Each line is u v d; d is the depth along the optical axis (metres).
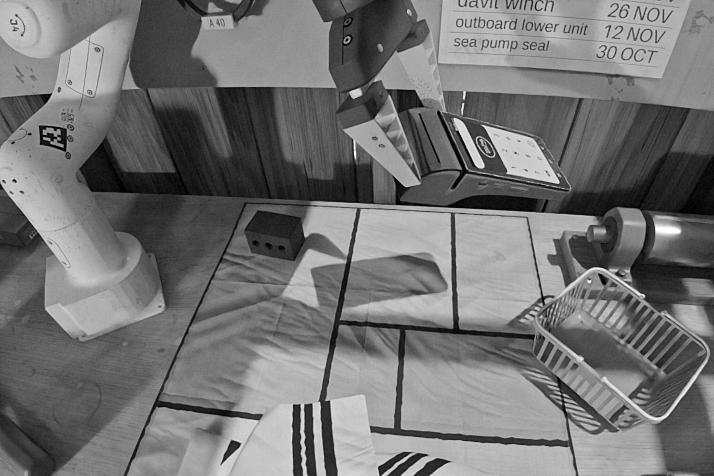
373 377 0.524
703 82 0.513
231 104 0.744
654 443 0.451
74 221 0.480
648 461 0.438
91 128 0.489
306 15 0.522
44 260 0.682
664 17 0.463
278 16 0.526
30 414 0.493
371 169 0.815
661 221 0.542
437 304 0.598
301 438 0.466
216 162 0.844
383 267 0.649
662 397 0.448
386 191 0.738
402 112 0.380
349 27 0.271
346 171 0.825
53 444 0.467
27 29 0.294
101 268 0.538
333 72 0.274
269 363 0.541
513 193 0.388
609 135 0.702
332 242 0.689
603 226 0.574
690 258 0.543
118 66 0.464
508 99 0.681
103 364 0.544
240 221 0.732
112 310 0.561
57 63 0.597
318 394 0.510
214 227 0.724
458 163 0.350
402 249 0.674
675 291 0.568
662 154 0.713
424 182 0.348
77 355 0.554
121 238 0.603
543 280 0.623
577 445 0.457
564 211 0.835
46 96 0.676
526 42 0.513
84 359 0.549
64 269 0.563
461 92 0.682
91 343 0.567
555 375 0.516
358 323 0.579
